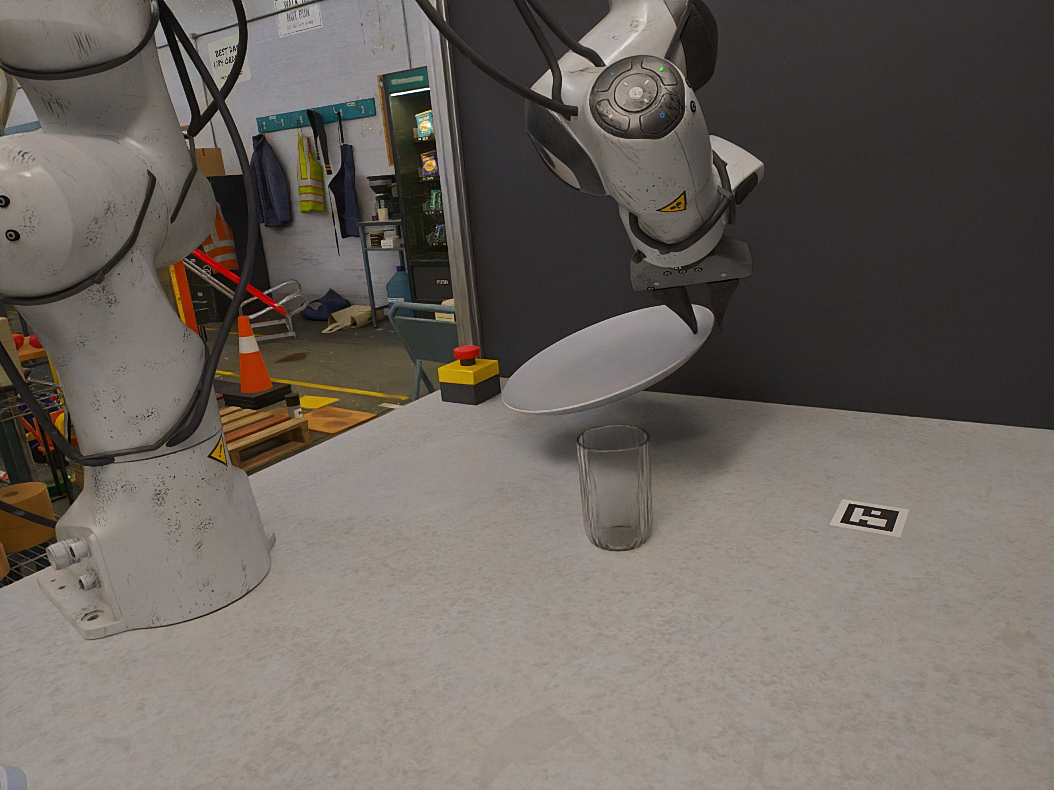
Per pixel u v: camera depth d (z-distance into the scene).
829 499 0.732
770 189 0.942
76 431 0.594
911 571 0.600
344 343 5.656
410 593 0.630
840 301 0.936
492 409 1.096
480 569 0.658
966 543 0.634
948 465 0.785
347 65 6.102
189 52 0.602
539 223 1.136
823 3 0.853
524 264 1.172
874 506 0.710
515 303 1.202
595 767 0.432
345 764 0.450
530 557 0.671
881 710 0.457
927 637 0.520
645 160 0.542
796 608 0.565
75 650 0.589
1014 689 0.465
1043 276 0.816
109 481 0.592
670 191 0.572
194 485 0.614
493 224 1.181
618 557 0.659
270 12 6.393
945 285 0.869
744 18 0.902
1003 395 0.870
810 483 0.770
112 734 0.493
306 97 6.467
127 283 0.537
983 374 0.875
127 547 0.599
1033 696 0.458
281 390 4.263
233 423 3.525
